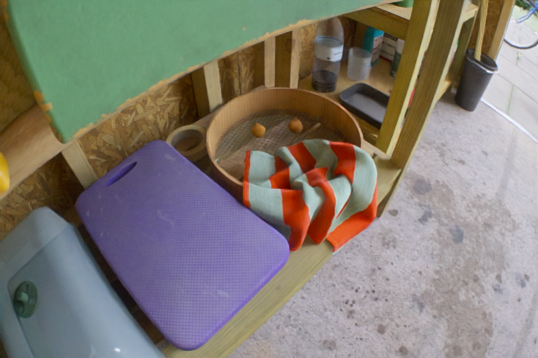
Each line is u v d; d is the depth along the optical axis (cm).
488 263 74.4
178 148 72.8
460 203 89.0
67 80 6.0
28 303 29.2
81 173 63.1
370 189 56.5
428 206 88.5
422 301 69.3
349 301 70.7
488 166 100.3
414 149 65.1
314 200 52.2
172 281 43.4
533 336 56.2
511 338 57.9
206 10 7.9
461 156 103.2
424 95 53.1
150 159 59.2
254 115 78.8
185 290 42.6
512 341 57.2
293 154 67.9
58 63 5.5
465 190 92.5
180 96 83.3
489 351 57.1
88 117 7.2
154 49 7.5
